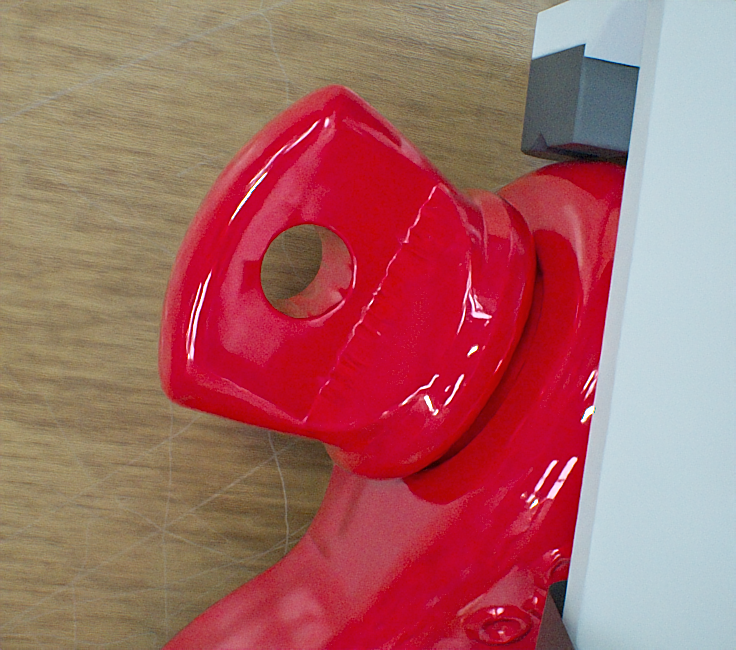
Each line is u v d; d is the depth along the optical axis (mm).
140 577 174
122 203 163
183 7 160
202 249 138
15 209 159
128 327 166
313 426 143
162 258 166
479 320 137
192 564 176
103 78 159
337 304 143
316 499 179
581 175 150
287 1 163
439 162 173
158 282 166
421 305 140
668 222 105
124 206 163
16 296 162
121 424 169
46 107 158
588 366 135
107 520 171
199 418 172
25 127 158
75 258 163
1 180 158
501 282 138
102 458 169
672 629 97
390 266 143
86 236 162
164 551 174
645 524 102
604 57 146
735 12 99
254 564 178
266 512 177
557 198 149
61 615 172
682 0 106
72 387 166
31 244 161
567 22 151
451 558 140
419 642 146
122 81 160
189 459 172
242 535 177
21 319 162
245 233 138
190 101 162
